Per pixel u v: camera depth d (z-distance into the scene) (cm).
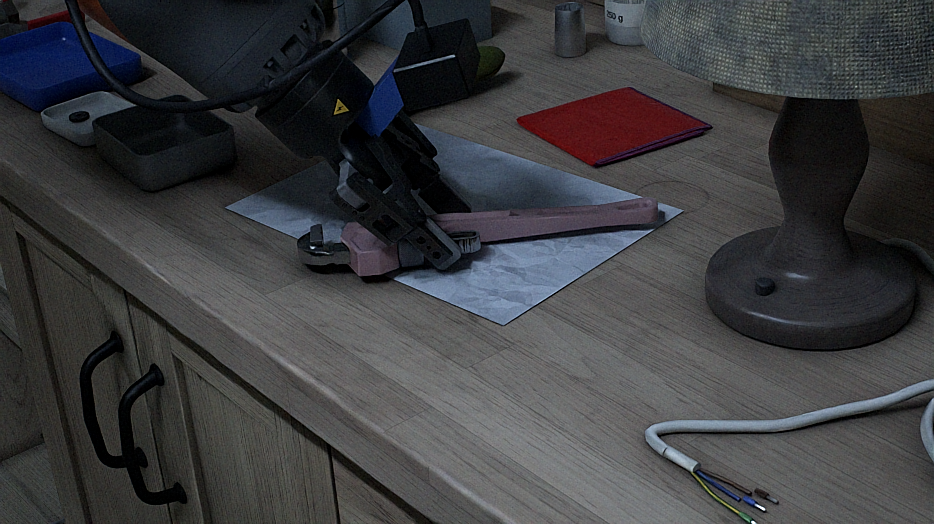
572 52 138.1
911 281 93.6
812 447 81.9
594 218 105.0
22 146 127.2
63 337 141.7
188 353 114.4
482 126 125.0
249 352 96.9
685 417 85.2
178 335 114.7
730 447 82.4
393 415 87.2
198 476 123.9
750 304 92.0
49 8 161.9
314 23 95.3
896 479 78.9
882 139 115.9
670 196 111.0
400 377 90.9
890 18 76.1
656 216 105.7
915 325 92.6
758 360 90.2
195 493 125.0
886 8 76.0
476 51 98.7
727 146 118.5
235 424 114.0
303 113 96.0
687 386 88.1
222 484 121.2
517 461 82.4
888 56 76.6
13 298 147.9
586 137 120.6
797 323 90.1
